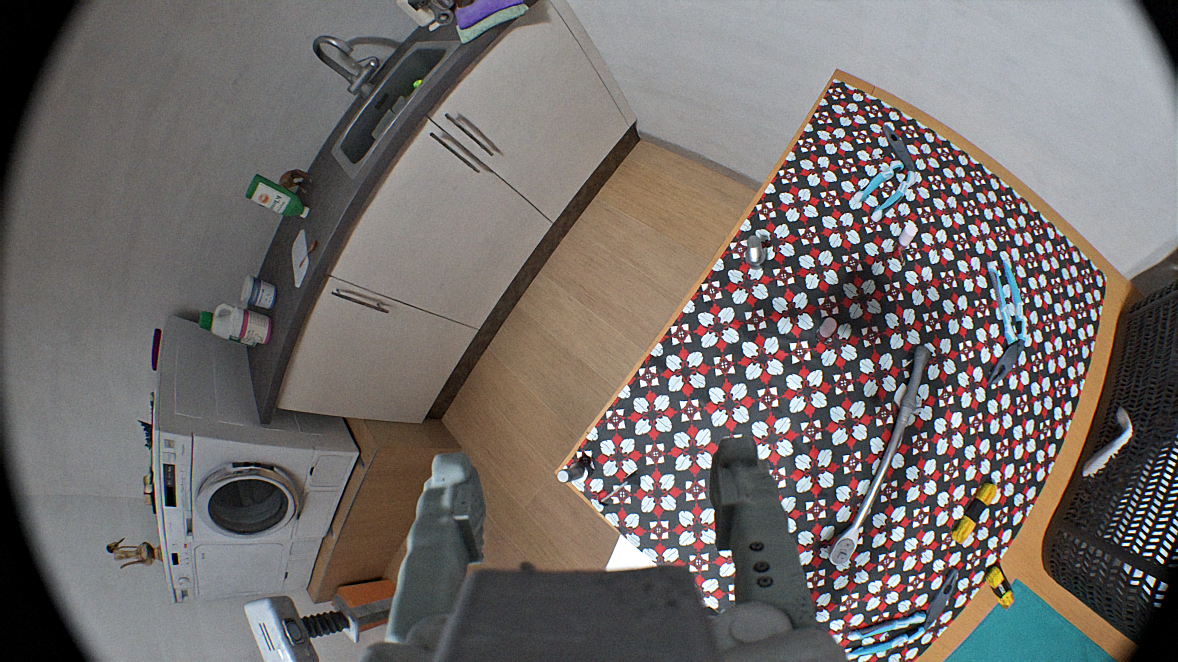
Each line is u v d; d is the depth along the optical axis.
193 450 0.568
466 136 0.974
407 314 1.174
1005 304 0.344
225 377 0.836
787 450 0.465
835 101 0.537
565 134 1.241
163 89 0.406
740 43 0.702
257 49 0.614
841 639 0.344
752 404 0.499
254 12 0.516
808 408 0.467
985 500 0.299
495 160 1.102
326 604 1.291
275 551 0.987
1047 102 0.215
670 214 1.463
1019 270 0.348
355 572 1.407
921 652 0.270
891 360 0.432
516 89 0.989
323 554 1.226
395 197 0.917
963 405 0.366
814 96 0.704
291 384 0.909
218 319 0.788
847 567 0.383
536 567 1.330
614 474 0.547
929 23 0.303
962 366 0.379
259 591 0.950
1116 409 0.177
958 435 0.360
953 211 0.420
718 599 0.441
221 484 0.646
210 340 0.867
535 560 1.339
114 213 0.423
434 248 1.121
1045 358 0.301
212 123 0.629
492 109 0.978
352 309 0.991
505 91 0.968
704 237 1.390
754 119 0.964
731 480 0.124
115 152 0.354
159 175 0.532
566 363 1.485
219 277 0.928
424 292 1.184
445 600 0.072
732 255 0.556
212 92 0.566
